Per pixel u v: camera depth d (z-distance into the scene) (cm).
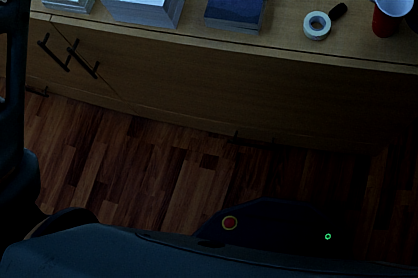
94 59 108.1
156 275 18.3
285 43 75.4
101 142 158.0
